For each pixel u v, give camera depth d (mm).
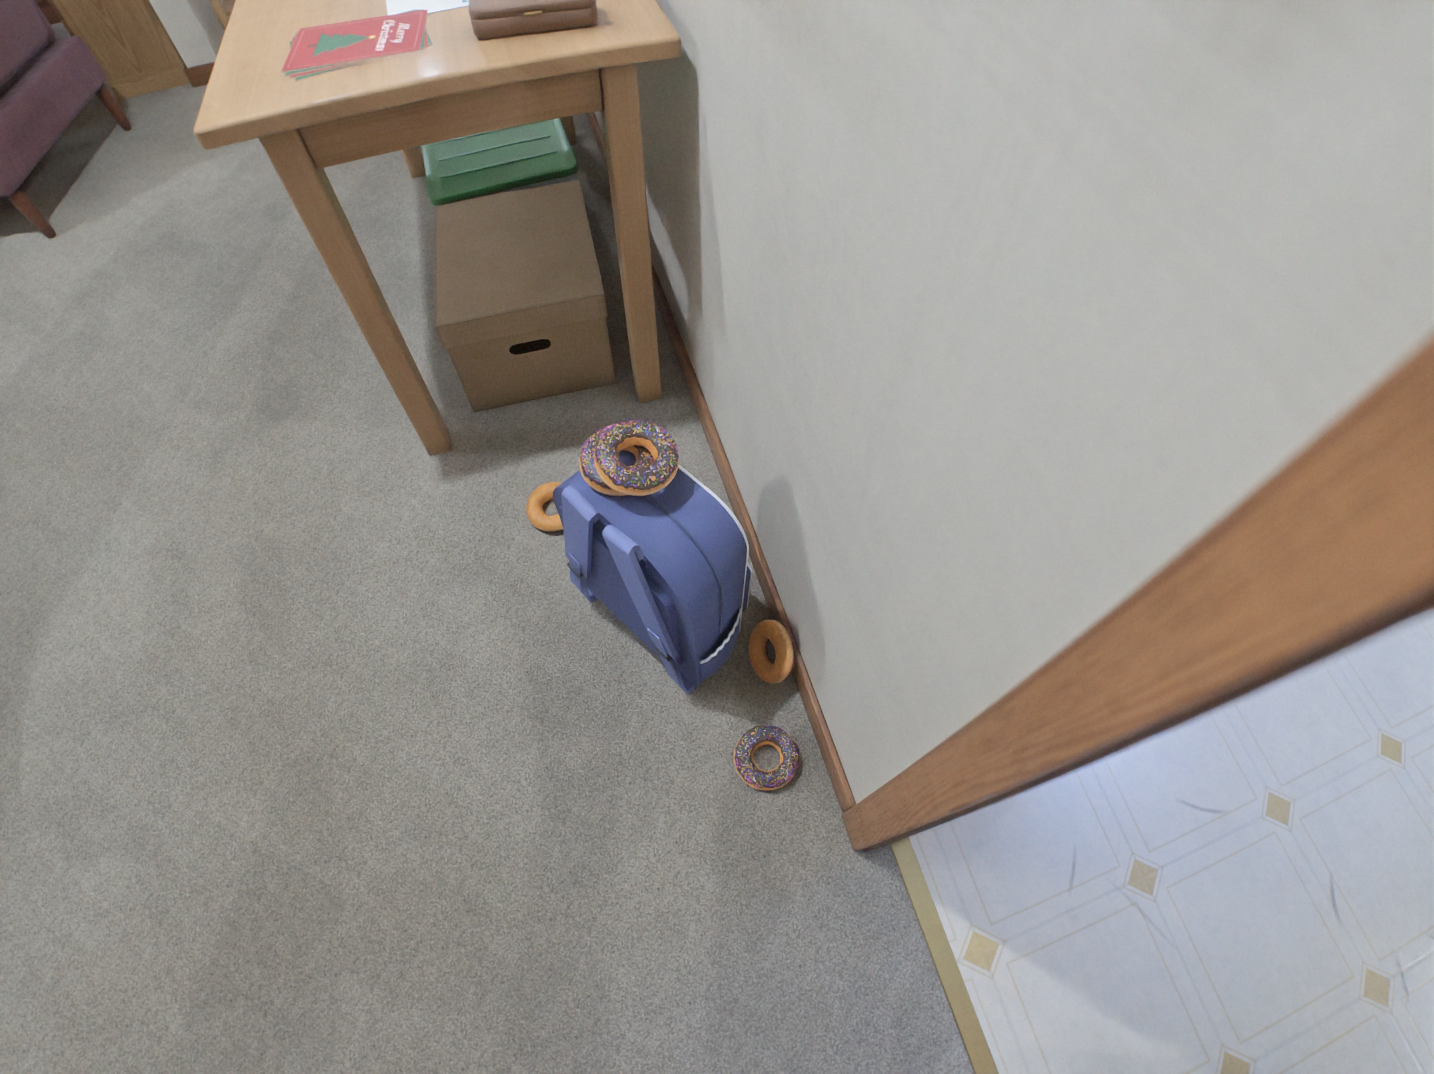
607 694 1162
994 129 348
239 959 932
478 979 938
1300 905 985
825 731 1068
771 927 986
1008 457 427
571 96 876
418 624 1214
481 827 1048
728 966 958
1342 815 1055
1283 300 222
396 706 1139
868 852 1041
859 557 750
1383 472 189
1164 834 1047
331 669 1167
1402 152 171
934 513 550
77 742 1082
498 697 1154
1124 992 932
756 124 695
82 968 910
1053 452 381
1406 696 1160
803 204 637
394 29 798
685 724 1140
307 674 1161
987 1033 911
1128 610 326
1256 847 1033
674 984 945
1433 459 174
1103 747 375
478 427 1432
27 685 1128
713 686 1173
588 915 989
